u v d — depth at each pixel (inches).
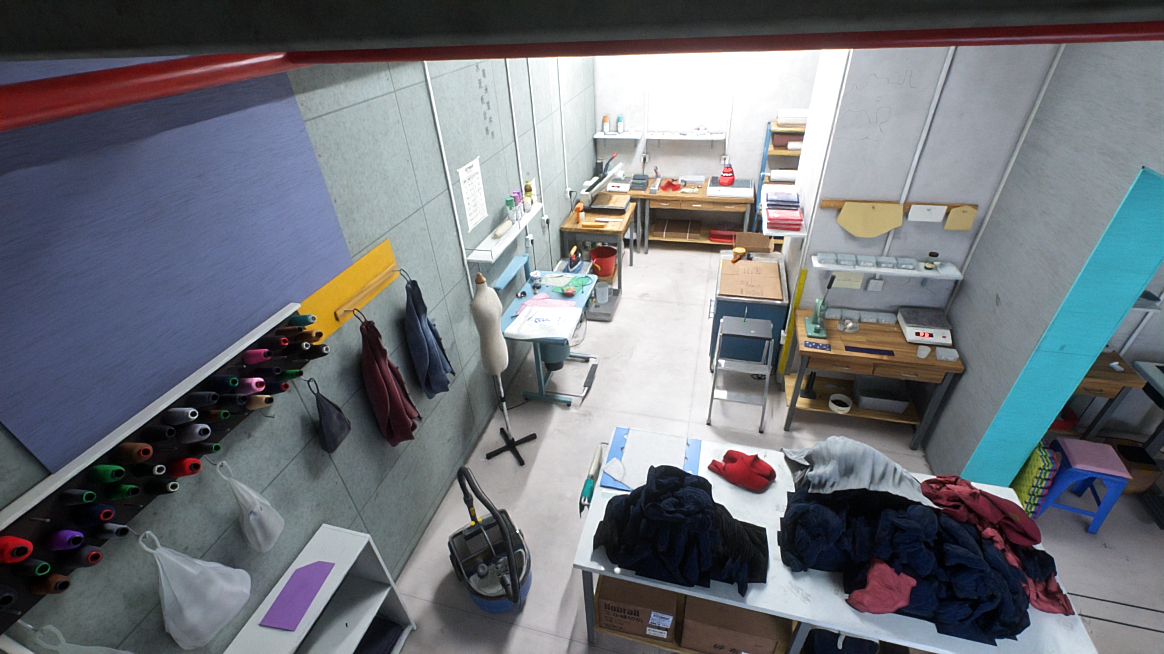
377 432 106.81
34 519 50.66
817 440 149.33
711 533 82.42
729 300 162.66
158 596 65.51
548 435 156.80
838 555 84.01
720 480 101.44
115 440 56.86
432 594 117.31
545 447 152.79
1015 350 106.99
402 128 103.64
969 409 122.45
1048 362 101.16
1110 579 111.89
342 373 94.41
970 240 129.22
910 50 110.61
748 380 172.93
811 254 142.24
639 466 104.70
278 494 82.84
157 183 59.64
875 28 6.64
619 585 97.62
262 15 8.53
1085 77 95.12
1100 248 87.39
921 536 73.96
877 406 146.85
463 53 54.63
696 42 48.32
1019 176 112.74
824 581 83.63
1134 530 120.99
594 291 219.83
